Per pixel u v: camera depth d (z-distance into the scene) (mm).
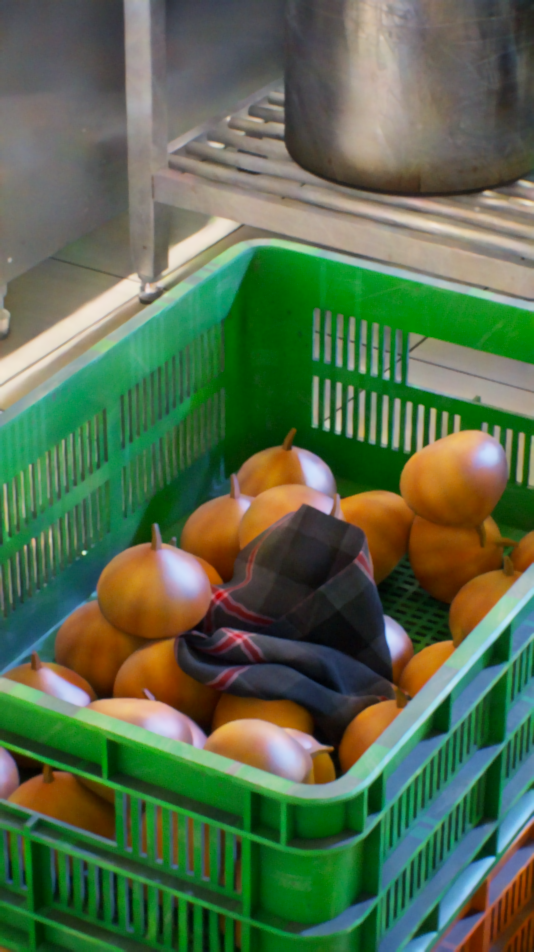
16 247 3129
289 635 1630
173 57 3333
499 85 3089
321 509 1707
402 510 1742
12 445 1619
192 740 1475
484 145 3121
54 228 3193
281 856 1299
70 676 1582
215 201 3172
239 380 1888
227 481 1909
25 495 1653
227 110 3401
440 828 1429
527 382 3132
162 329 1760
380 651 1616
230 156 3267
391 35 3035
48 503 1680
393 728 1314
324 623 1618
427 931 1441
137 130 3189
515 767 1525
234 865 1323
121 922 1390
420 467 1689
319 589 1611
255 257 1852
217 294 1821
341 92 3104
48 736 1351
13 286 3366
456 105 3079
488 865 1497
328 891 1307
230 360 1867
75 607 1749
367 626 1613
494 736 1461
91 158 3224
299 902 1310
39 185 3135
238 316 1859
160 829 1448
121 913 1387
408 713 1326
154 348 1757
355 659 1616
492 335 1783
